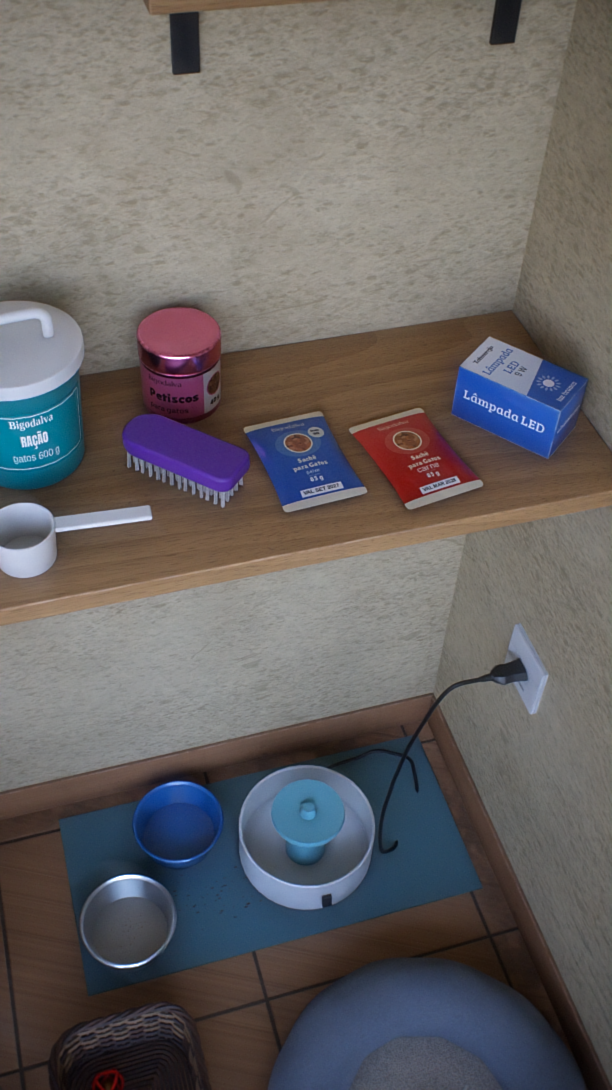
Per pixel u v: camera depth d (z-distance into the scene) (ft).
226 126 3.379
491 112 3.608
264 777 5.891
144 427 3.496
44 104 3.173
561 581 4.270
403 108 3.507
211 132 3.379
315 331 4.039
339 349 4.028
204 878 5.496
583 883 4.597
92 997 5.097
